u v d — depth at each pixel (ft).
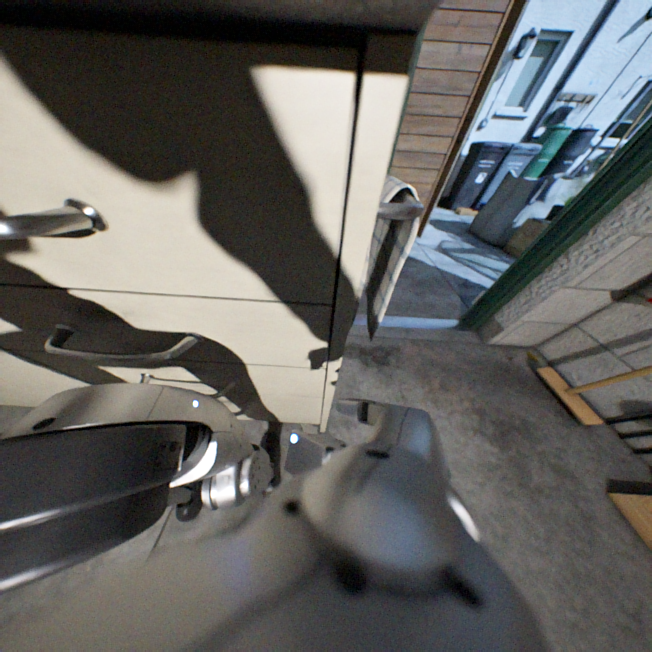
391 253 0.953
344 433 2.387
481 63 4.472
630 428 2.449
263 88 0.256
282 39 0.255
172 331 0.736
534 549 1.753
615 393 2.597
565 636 1.439
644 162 1.828
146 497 0.394
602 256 2.170
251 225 0.401
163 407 0.474
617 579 1.649
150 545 1.663
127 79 0.256
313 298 0.561
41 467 0.308
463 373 3.129
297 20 0.213
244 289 0.546
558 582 1.622
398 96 0.256
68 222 0.368
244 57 0.238
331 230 0.402
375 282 1.319
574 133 9.808
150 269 0.505
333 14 0.200
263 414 1.772
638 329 2.448
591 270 2.306
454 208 12.042
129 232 0.426
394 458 0.203
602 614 1.517
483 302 3.596
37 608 1.420
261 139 0.296
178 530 1.733
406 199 0.572
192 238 0.431
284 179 0.335
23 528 0.281
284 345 0.779
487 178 10.705
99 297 0.602
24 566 0.265
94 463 0.339
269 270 0.490
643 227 1.905
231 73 0.248
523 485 2.093
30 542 0.277
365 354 3.318
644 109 5.284
